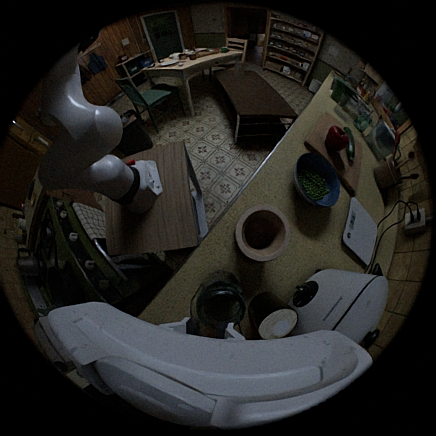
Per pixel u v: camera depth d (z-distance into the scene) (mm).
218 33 1120
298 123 376
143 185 408
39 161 494
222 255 315
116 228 484
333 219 311
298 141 360
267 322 188
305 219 318
